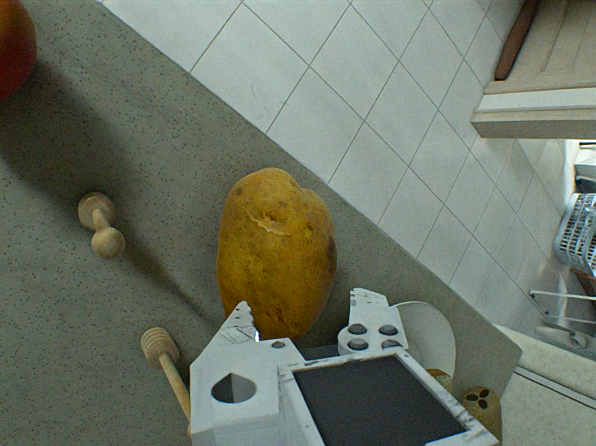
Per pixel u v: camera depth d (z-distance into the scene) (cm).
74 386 23.9
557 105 147.7
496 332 49.7
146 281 25.5
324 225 24.4
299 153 134.2
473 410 44.5
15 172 20.6
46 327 22.6
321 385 7.7
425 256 176.0
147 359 23.8
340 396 7.3
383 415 6.7
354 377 8.0
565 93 147.3
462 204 184.7
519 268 224.0
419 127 162.0
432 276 40.5
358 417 6.7
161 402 27.2
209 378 10.5
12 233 21.0
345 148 143.9
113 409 25.4
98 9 21.5
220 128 26.6
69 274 23.0
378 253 35.9
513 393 55.2
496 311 217.4
